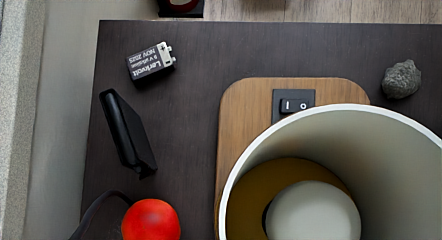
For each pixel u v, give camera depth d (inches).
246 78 15.72
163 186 17.01
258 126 15.46
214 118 16.80
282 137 10.32
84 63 21.03
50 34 17.02
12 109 13.22
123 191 17.29
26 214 16.26
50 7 16.82
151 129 17.23
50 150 17.93
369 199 13.06
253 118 15.51
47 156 17.69
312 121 9.17
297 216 10.04
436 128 15.36
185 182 16.86
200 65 17.02
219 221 8.50
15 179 13.63
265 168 15.29
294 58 16.39
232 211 15.39
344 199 10.16
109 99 13.55
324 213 9.89
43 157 17.32
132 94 17.45
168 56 16.58
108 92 13.64
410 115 15.54
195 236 16.67
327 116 8.83
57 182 18.95
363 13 46.09
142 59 16.76
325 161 14.06
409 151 9.04
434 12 44.83
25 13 13.40
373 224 13.05
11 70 13.29
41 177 17.29
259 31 16.68
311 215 9.94
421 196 9.69
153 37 17.43
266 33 16.63
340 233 9.82
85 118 21.82
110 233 17.28
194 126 16.93
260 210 15.22
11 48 13.33
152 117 17.25
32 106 14.36
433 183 8.95
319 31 16.28
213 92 16.87
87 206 17.52
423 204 9.70
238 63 16.76
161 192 17.01
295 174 15.10
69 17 18.74
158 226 14.88
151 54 16.71
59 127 18.66
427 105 15.46
